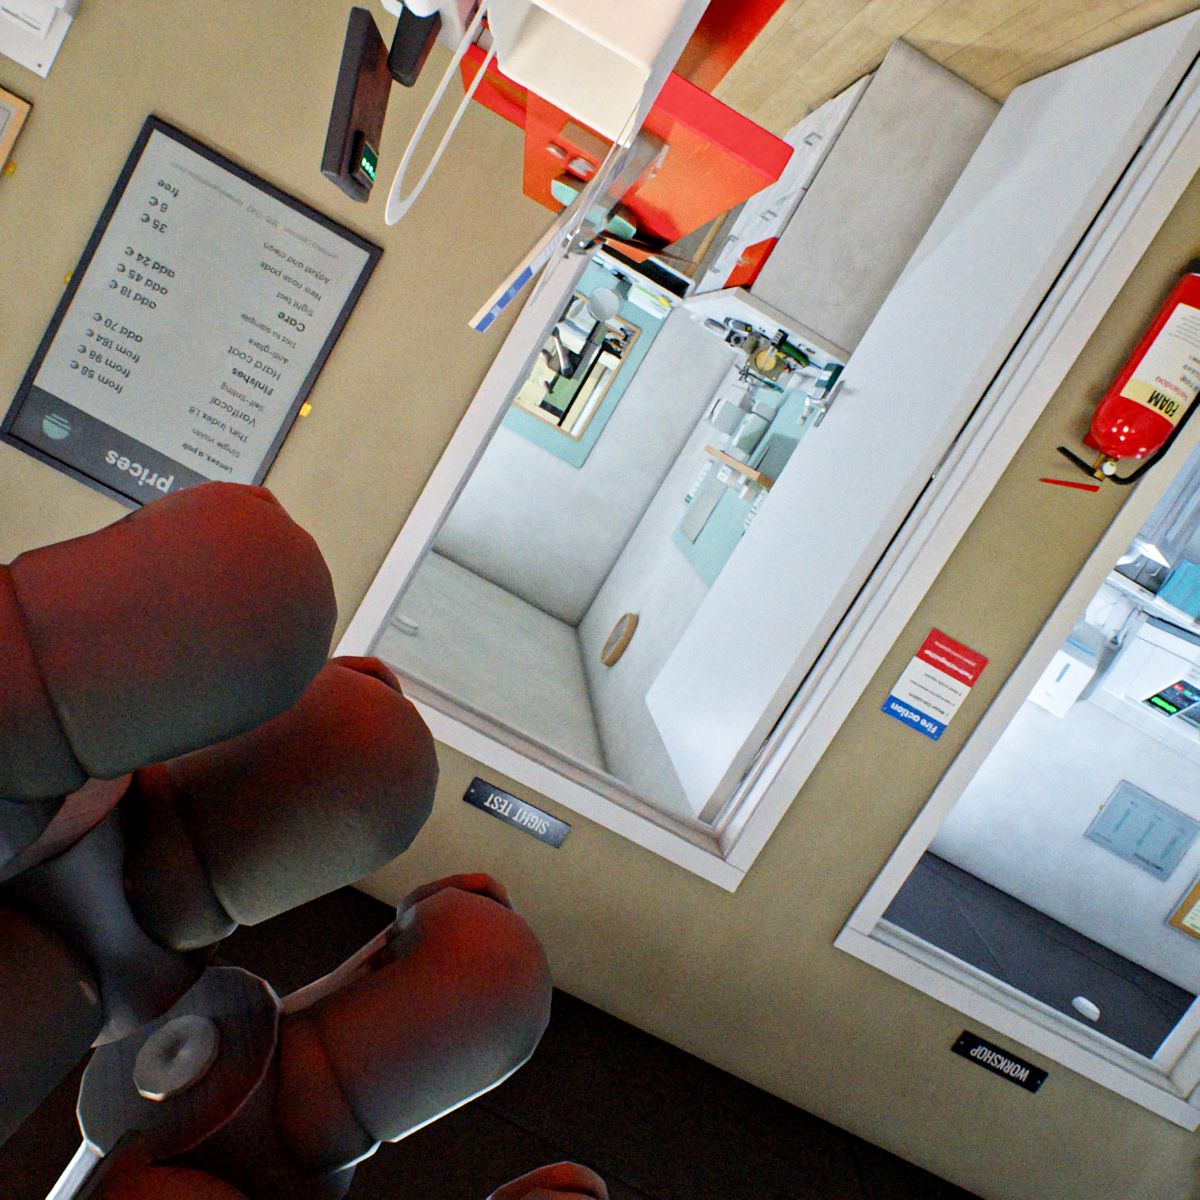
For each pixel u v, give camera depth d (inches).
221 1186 3.39
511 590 256.59
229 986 3.74
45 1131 62.31
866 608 102.20
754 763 107.97
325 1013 3.58
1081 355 95.54
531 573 255.96
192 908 3.31
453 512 252.39
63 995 3.11
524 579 256.19
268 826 3.32
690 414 250.01
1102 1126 111.26
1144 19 103.30
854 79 155.26
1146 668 221.27
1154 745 238.91
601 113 29.17
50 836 3.16
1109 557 98.72
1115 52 108.41
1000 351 101.20
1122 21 105.59
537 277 92.45
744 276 144.86
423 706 99.02
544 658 218.28
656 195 49.47
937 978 106.55
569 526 254.09
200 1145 3.33
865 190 138.65
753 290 140.58
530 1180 3.72
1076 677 229.28
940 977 106.54
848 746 101.97
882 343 127.84
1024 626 100.29
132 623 2.66
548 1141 84.50
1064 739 237.81
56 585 2.65
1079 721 237.11
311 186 90.30
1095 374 95.92
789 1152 101.35
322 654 2.98
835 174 138.12
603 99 29.11
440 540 253.57
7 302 91.19
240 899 3.36
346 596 97.28
